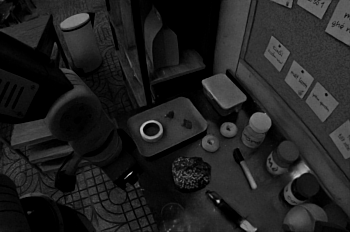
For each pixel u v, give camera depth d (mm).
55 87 170
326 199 495
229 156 638
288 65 509
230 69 814
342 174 423
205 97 790
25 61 141
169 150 655
